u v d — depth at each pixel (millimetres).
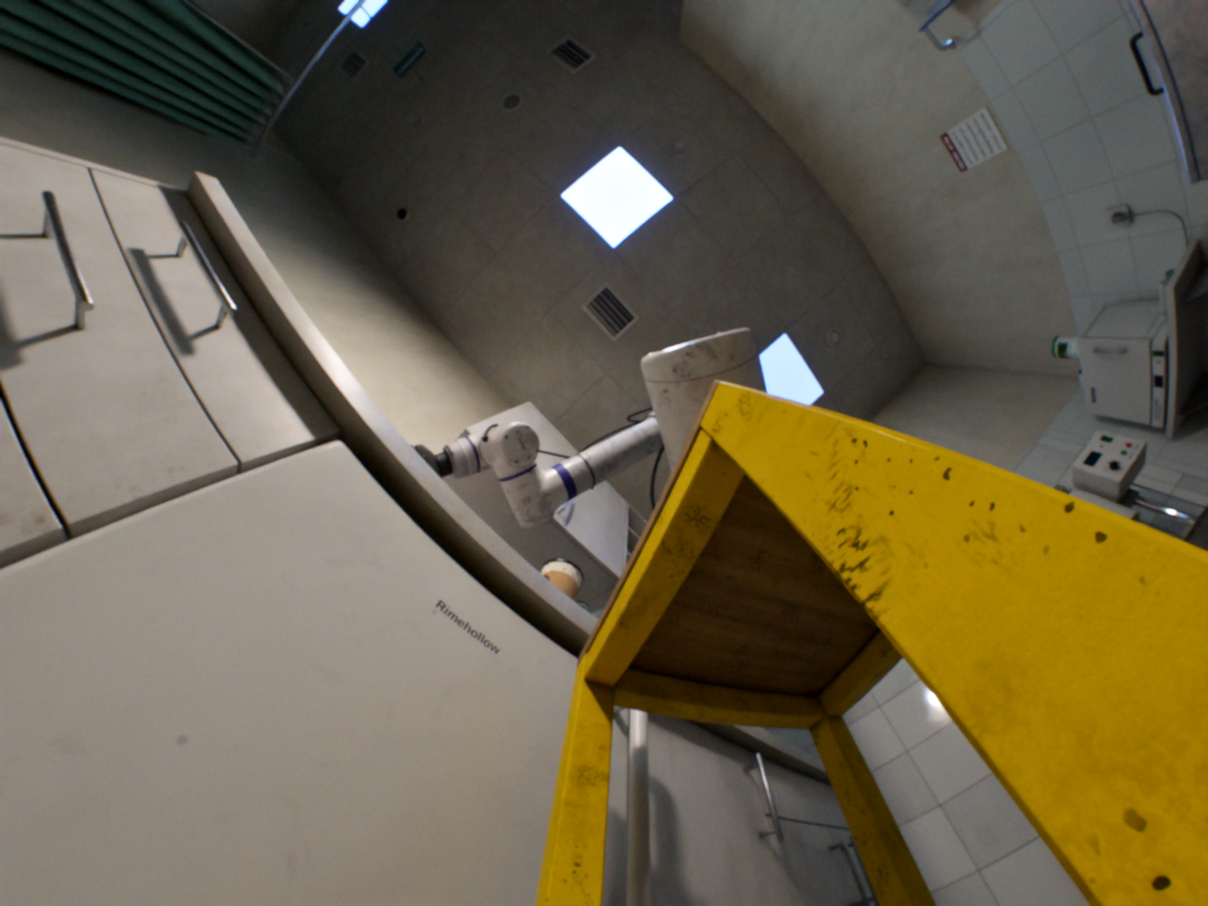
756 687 298
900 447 53
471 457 702
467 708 226
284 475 214
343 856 82
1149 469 460
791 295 1947
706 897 205
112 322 105
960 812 419
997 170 698
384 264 1881
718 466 186
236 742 83
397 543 289
